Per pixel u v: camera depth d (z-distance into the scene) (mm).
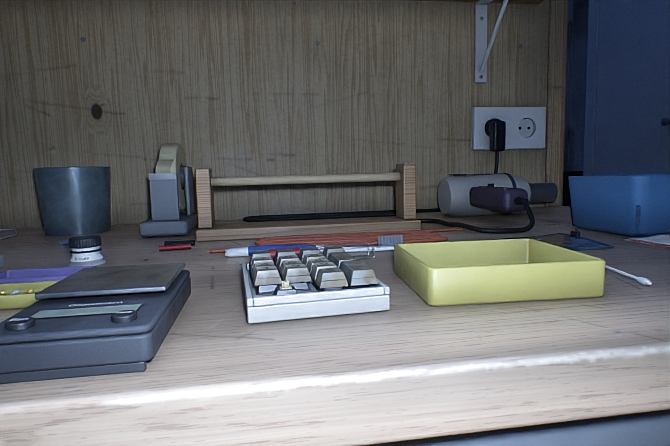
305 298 274
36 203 819
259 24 845
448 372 209
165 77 830
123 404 188
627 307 284
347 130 891
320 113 879
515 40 924
